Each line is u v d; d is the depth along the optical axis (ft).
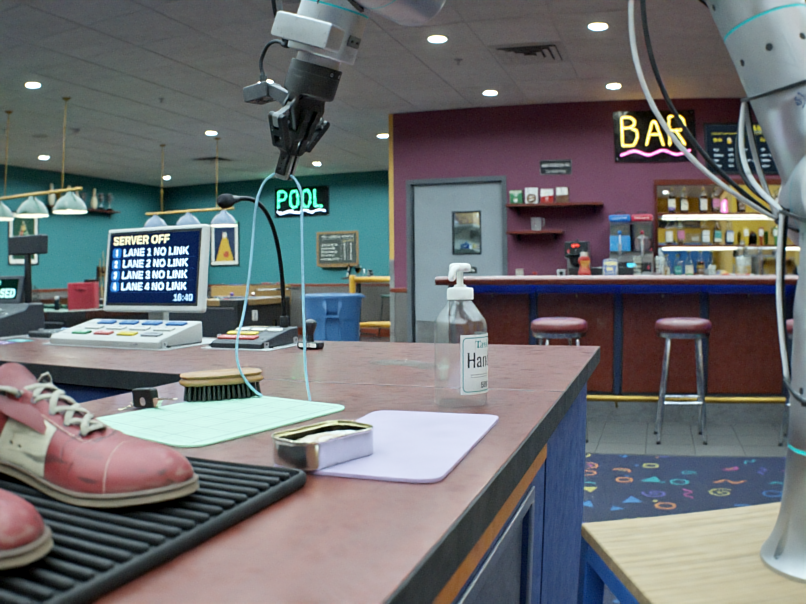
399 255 26.914
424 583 1.495
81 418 1.866
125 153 33.194
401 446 2.503
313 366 4.855
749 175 2.365
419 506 1.876
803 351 2.055
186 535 1.523
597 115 24.387
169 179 43.142
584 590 2.619
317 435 2.380
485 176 25.725
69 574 1.291
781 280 2.245
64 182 37.993
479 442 2.606
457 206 26.233
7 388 1.819
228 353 5.673
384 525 1.728
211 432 2.730
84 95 21.849
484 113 25.678
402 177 26.765
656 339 16.747
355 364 4.954
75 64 18.405
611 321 17.083
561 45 18.192
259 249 44.612
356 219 42.459
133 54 18.059
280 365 4.912
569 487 4.902
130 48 17.525
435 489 2.030
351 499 1.941
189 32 16.670
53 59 17.731
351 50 3.242
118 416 2.998
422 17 3.132
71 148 30.929
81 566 1.360
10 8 13.729
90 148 31.283
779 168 2.331
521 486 3.060
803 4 2.162
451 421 2.926
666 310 16.647
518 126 25.304
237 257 45.119
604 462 13.370
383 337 41.694
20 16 14.260
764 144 22.536
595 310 17.199
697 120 23.273
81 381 4.754
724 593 1.949
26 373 1.949
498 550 2.610
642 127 23.858
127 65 19.012
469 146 25.907
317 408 3.260
